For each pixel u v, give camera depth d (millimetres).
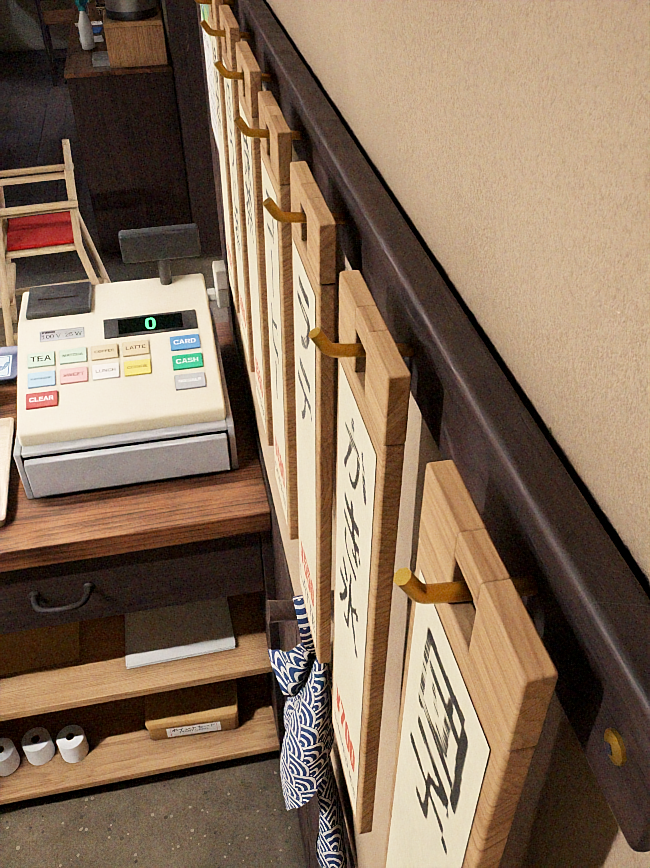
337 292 516
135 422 1331
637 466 186
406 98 318
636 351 179
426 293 283
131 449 1326
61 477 1330
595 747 185
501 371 248
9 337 3103
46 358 1380
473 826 221
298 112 459
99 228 3866
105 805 1860
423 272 295
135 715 1923
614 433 194
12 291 3114
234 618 1765
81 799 1872
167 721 1831
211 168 3647
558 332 216
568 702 197
